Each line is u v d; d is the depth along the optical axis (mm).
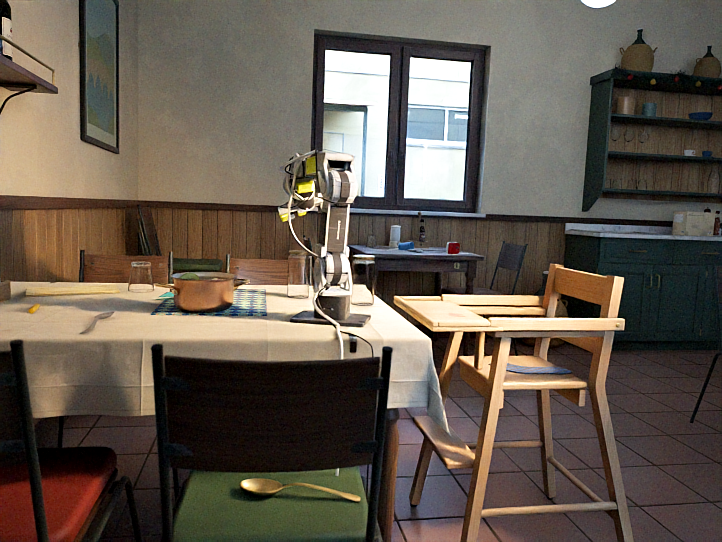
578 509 1581
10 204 1979
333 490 1115
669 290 4421
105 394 1137
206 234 4256
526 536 1831
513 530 1863
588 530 1879
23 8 2102
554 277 1887
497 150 4573
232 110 4189
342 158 1360
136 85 4016
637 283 4366
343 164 1386
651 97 4739
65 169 2589
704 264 4445
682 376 3795
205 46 4108
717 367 4063
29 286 1756
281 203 4325
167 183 4167
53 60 2413
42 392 1111
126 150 3756
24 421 830
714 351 4566
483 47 4526
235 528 1002
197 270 3688
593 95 4620
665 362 4150
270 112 4237
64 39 2542
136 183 4080
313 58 4358
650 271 4371
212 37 4109
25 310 1386
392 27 4322
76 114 2727
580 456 2459
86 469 1199
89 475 1173
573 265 4609
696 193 4628
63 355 1123
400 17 4324
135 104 3996
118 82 3415
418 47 4487
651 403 3209
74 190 2720
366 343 1228
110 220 3393
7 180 1997
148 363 1149
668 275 4410
